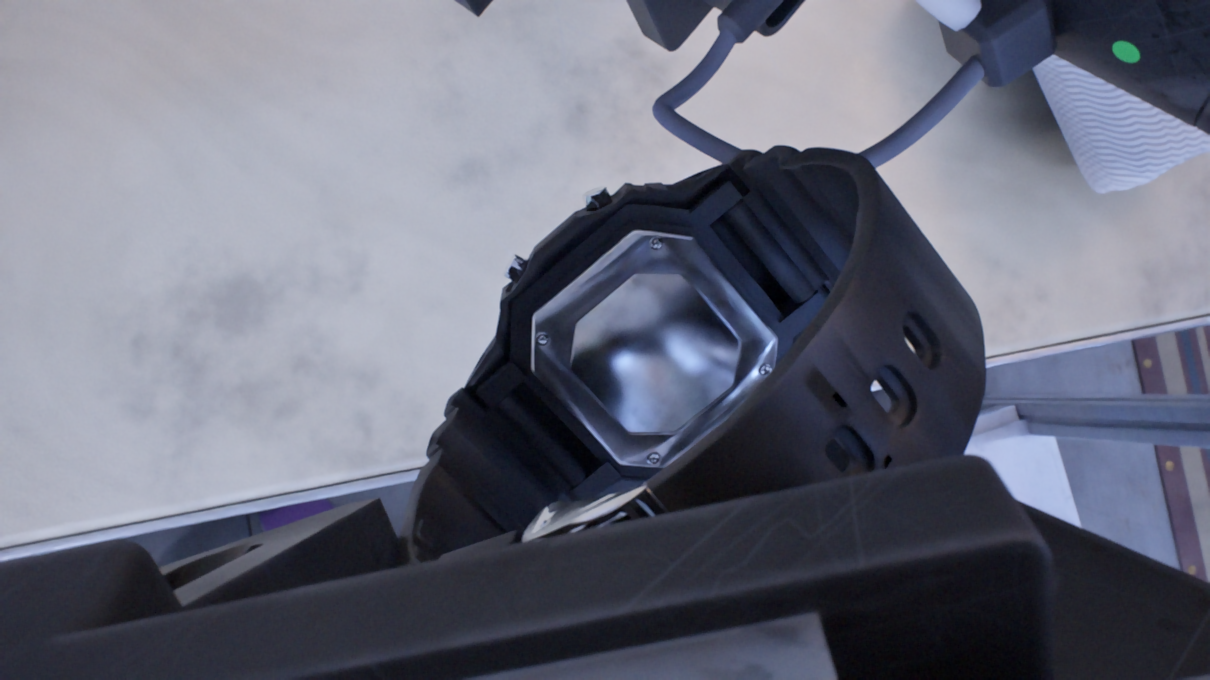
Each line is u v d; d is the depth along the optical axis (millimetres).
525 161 269
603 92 274
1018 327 287
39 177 249
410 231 262
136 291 250
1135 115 248
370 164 262
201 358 251
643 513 73
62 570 61
